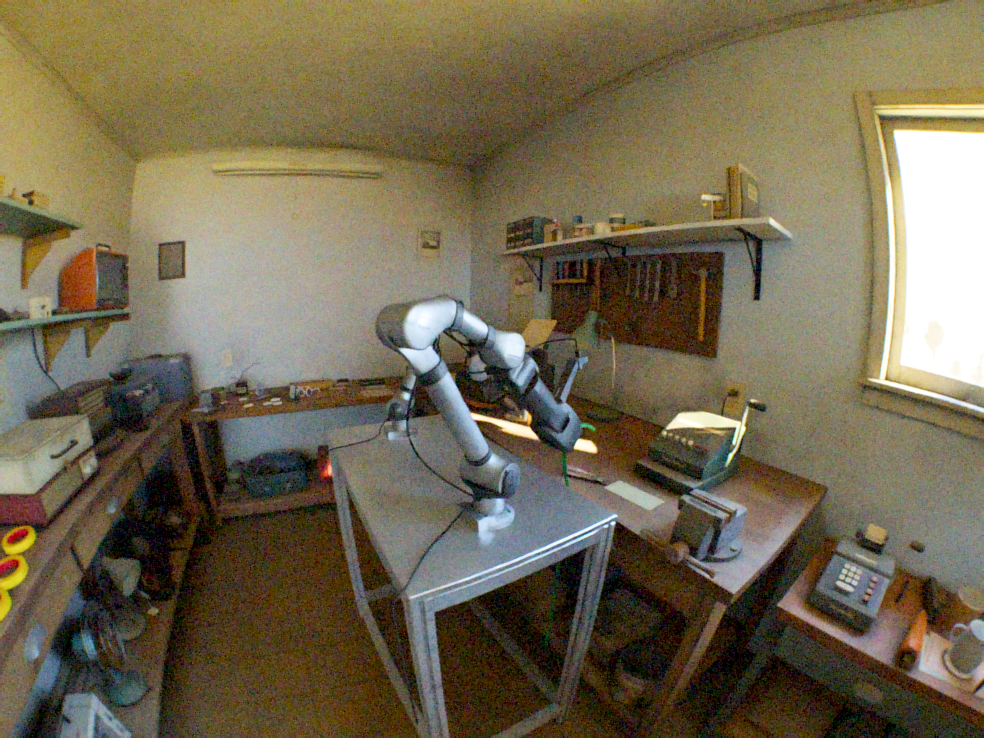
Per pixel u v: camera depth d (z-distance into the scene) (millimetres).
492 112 1765
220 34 731
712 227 960
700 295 1190
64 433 579
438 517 741
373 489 839
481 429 1383
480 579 581
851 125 605
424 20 955
